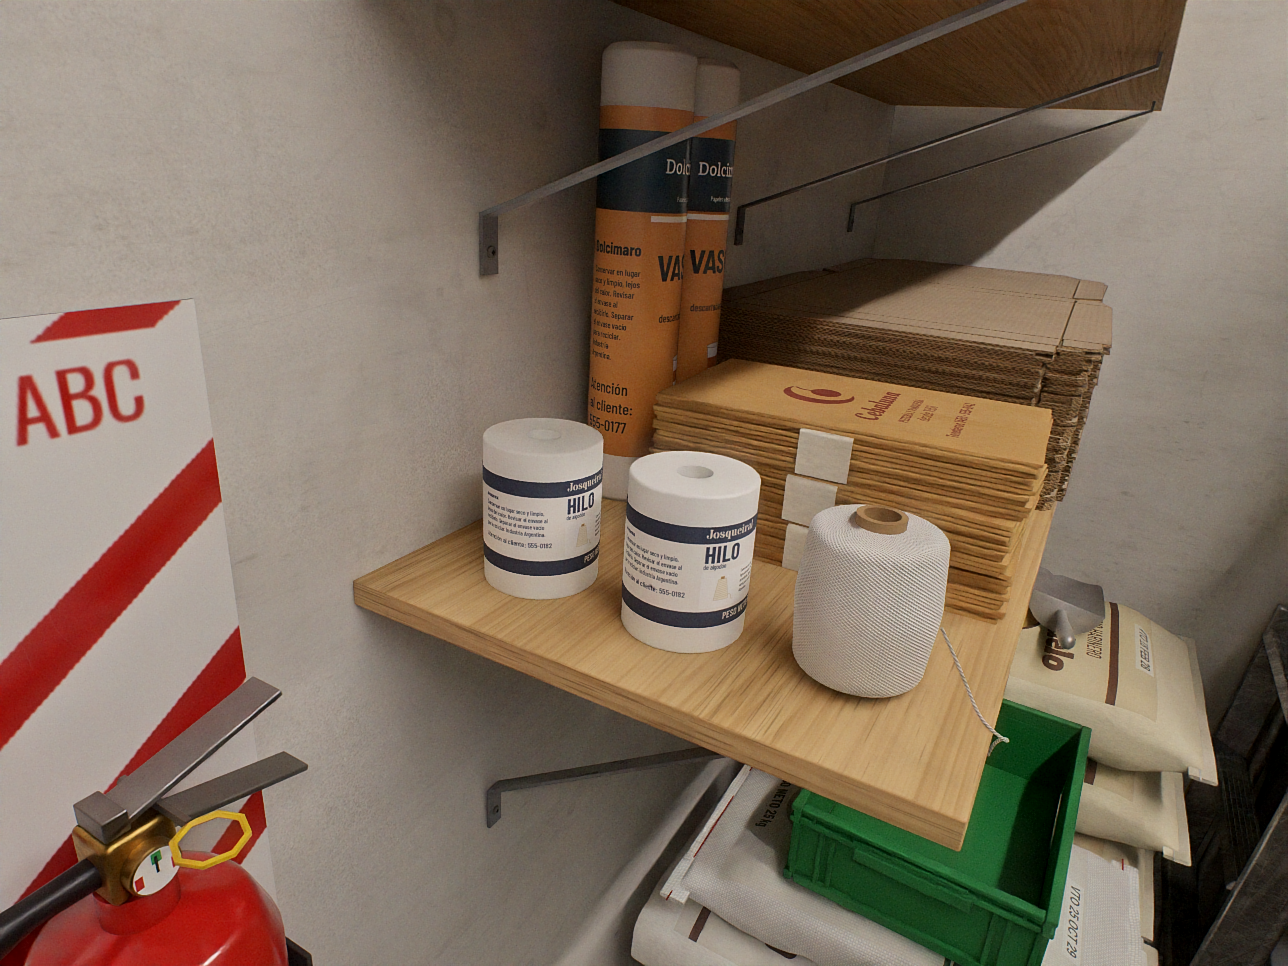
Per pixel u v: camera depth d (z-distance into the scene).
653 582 0.518
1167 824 1.216
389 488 0.610
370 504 0.597
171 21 0.405
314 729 0.600
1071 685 1.236
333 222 0.514
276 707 0.564
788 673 0.517
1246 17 1.249
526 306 0.703
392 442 0.602
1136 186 1.377
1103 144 1.383
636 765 0.713
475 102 0.596
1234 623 1.493
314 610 0.574
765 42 0.868
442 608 0.566
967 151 1.487
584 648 0.530
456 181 0.598
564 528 0.568
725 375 0.729
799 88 0.488
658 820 1.294
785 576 0.641
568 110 0.692
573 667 0.510
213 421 0.474
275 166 0.471
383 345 0.573
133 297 0.420
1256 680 1.460
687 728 0.477
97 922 0.404
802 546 0.640
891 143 1.545
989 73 0.995
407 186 0.559
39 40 0.360
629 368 0.715
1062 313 0.969
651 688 0.493
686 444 0.661
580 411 0.817
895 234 1.588
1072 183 1.421
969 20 0.439
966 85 1.127
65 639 0.427
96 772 0.458
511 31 0.612
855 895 1.001
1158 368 1.437
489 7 0.587
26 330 0.379
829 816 0.987
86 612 0.433
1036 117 1.419
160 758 0.413
